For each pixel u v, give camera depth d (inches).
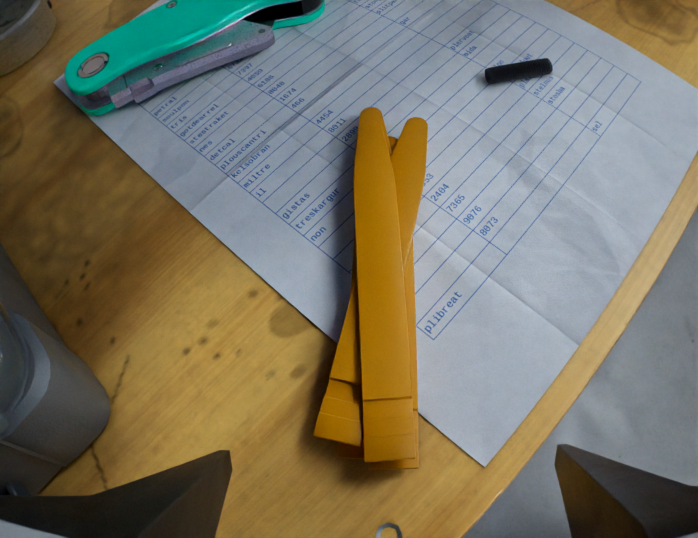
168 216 8.94
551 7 10.35
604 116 8.86
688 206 7.90
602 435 38.95
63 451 6.66
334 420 6.65
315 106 9.61
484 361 7.22
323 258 8.20
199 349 7.80
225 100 9.97
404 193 8.01
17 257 9.01
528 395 6.92
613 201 8.07
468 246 8.02
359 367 6.92
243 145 9.39
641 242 7.69
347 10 10.83
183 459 7.08
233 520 6.64
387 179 8.02
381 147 8.30
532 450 6.61
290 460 6.95
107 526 3.17
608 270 7.56
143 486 4.04
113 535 3.09
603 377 41.06
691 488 3.27
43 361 5.96
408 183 8.08
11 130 10.71
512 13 10.33
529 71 9.19
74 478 7.06
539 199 8.24
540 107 9.08
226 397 7.43
